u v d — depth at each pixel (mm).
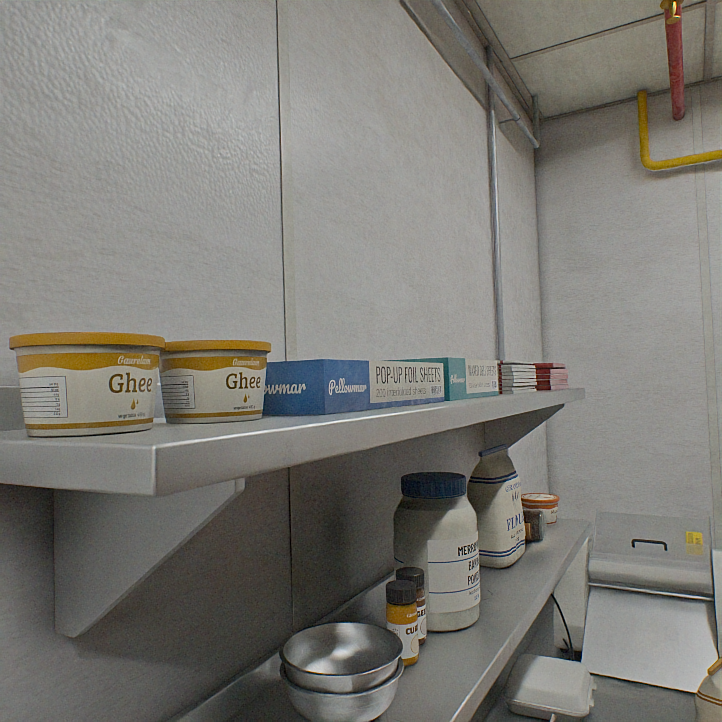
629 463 2366
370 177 1213
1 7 564
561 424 2496
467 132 1779
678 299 2293
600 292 2431
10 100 567
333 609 1018
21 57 579
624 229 2392
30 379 438
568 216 2499
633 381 2365
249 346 554
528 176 2455
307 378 647
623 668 1782
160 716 688
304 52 1019
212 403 542
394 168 1316
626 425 2374
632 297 2372
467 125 1782
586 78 2209
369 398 715
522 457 2163
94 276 638
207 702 732
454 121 1681
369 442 587
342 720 702
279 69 948
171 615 709
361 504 1119
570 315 2487
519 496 1415
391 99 1319
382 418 613
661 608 1899
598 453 2423
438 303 1510
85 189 634
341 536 1052
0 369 547
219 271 809
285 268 938
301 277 980
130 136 689
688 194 2283
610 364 2407
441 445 1483
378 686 712
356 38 1188
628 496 2366
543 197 2551
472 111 1831
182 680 719
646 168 2356
